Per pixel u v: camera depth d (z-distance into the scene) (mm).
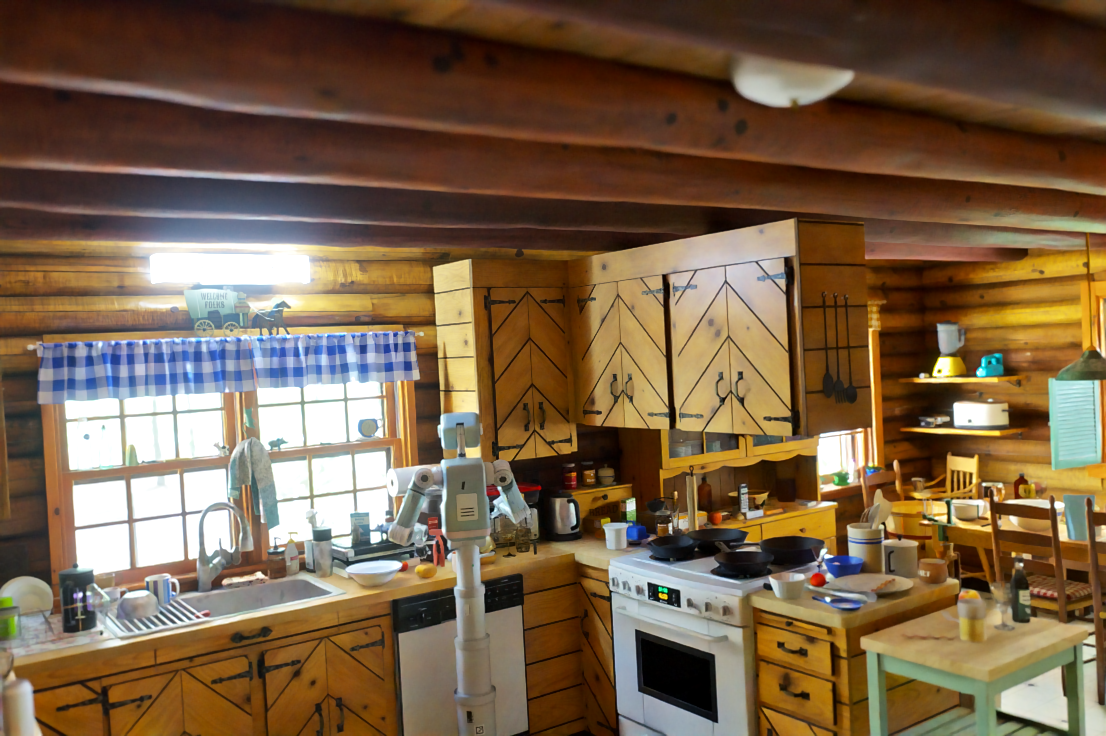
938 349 6803
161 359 3793
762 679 3388
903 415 6730
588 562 4190
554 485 4993
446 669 3891
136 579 3847
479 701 3631
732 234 3714
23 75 1405
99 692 3155
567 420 4571
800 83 1868
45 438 3619
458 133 2423
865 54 1532
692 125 2093
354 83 1637
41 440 3628
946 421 6491
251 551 4076
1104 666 4535
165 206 2617
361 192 2911
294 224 3411
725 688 3507
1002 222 3977
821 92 1912
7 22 1339
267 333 4141
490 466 3703
